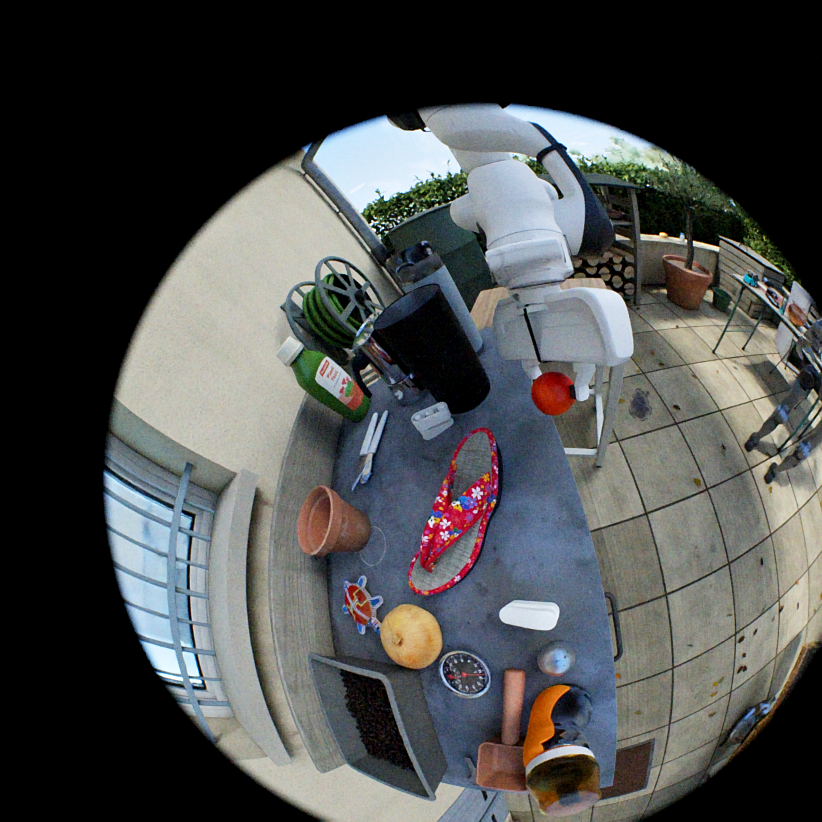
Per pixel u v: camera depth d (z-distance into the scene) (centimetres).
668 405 102.5
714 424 87.1
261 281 29.0
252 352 32.4
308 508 33.1
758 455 68.4
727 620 53.4
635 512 94.1
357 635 31.1
